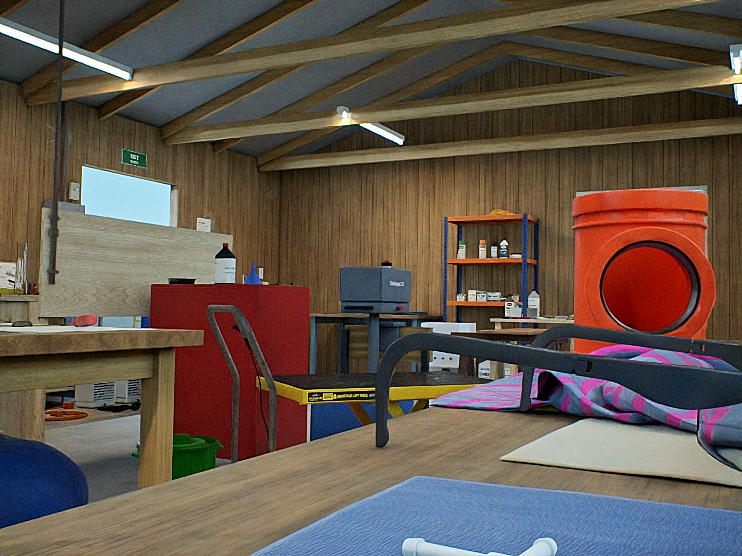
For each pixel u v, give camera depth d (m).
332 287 8.779
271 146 8.575
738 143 6.928
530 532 0.221
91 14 5.348
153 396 1.937
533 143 7.318
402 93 7.930
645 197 0.629
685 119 7.141
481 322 7.951
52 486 1.815
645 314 0.726
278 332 3.781
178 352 3.842
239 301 3.685
